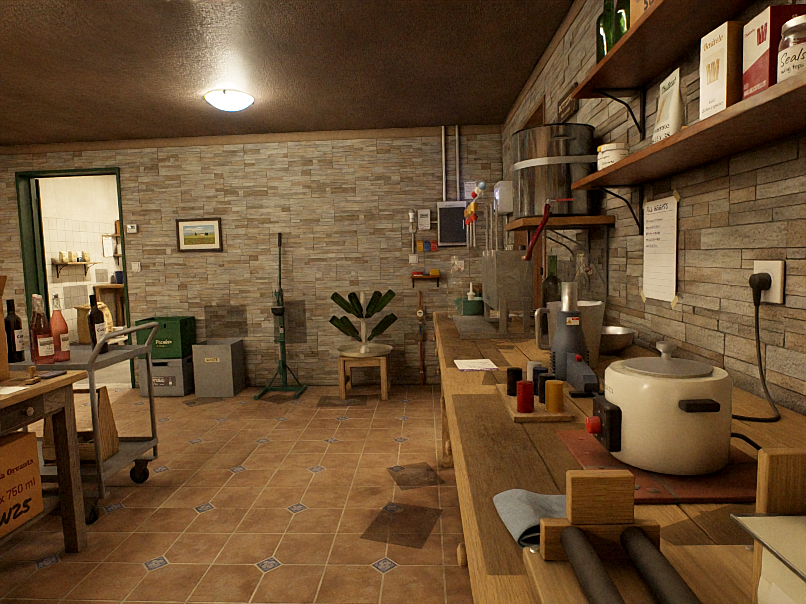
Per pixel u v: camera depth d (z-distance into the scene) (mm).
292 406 4110
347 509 2393
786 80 693
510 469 738
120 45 2625
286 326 4724
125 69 2953
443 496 2497
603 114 1970
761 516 353
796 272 960
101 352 2592
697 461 659
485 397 1115
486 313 2355
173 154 4632
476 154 4503
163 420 3821
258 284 4701
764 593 350
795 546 315
